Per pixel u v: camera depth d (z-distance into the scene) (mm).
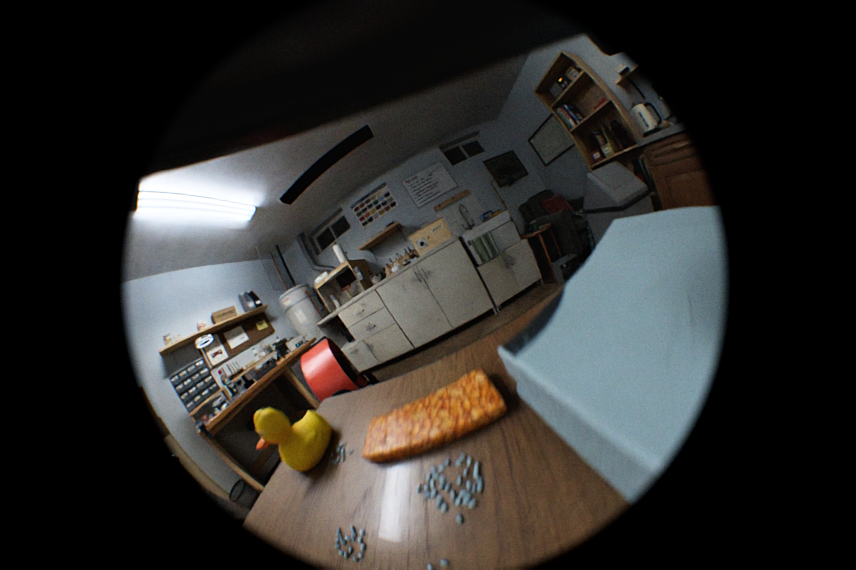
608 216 510
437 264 1427
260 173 735
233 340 929
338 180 1552
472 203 1871
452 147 1840
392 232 1935
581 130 691
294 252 2082
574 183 1244
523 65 524
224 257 1030
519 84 804
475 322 1596
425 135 1539
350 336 1745
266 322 1460
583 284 74
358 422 130
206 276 797
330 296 1743
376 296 1505
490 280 1432
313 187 1382
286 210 1378
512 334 147
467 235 1385
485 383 98
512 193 1814
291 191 1142
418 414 100
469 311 1496
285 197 1150
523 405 76
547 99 661
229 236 919
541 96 662
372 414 136
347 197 1911
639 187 286
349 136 1022
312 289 2180
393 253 2035
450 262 1419
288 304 1623
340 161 1286
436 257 1415
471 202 1867
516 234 1371
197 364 351
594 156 676
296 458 67
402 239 1997
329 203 1858
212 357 609
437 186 1843
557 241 1386
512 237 1379
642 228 55
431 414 95
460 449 69
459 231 1944
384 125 1117
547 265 1593
